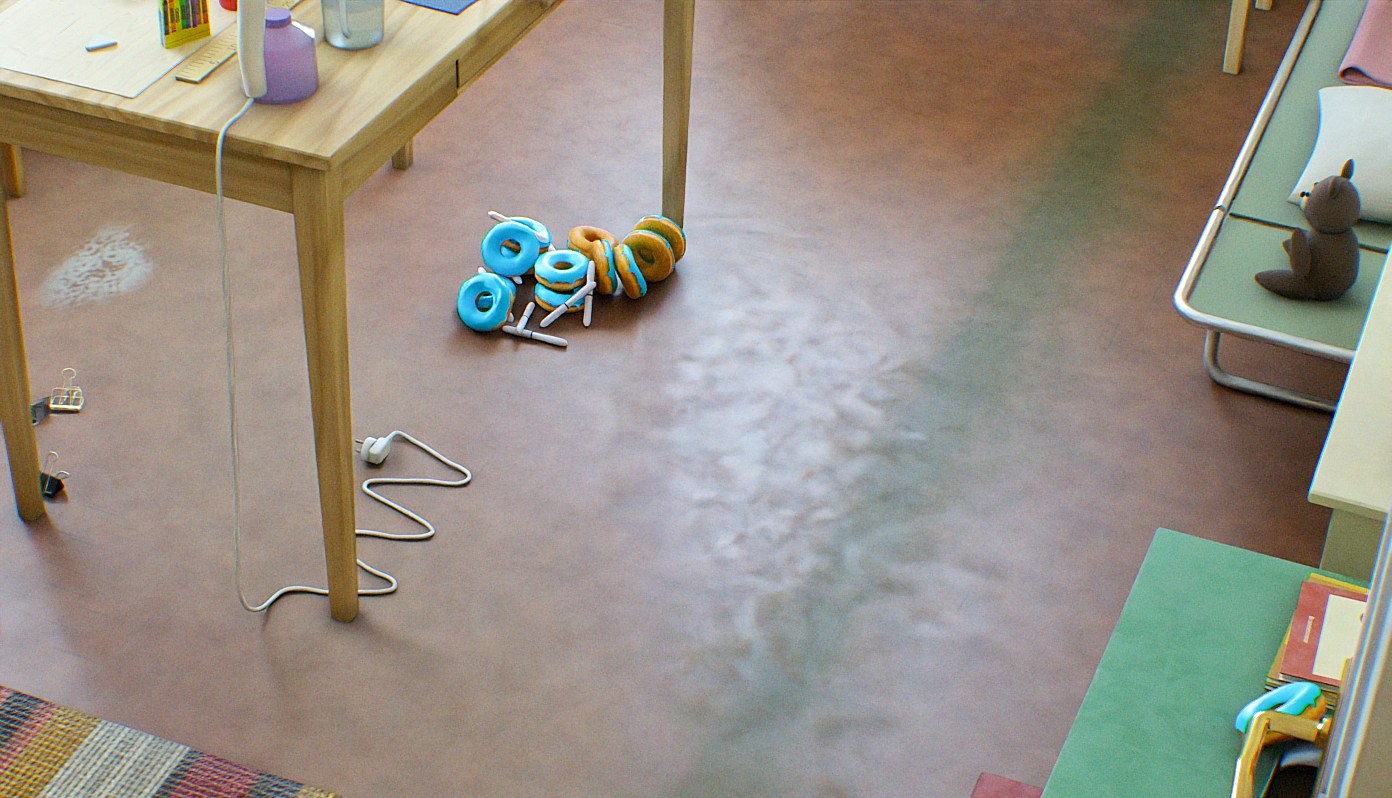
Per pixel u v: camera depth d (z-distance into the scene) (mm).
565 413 3876
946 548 3614
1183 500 3727
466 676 3346
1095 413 3917
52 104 3088
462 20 3275
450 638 3412
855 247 4325
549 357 4007
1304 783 2408
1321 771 1773
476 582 3517
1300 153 4044
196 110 3046
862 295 4193
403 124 3218
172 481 3695
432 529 3607
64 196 4405
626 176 4514
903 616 3480
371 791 3151
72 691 3289
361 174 3140
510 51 4931
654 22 5059
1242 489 3755
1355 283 3701
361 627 3425
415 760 3203
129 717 3251
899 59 4950
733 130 4675
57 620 3413
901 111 4761
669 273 4190
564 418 3864
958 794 3177
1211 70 4963
